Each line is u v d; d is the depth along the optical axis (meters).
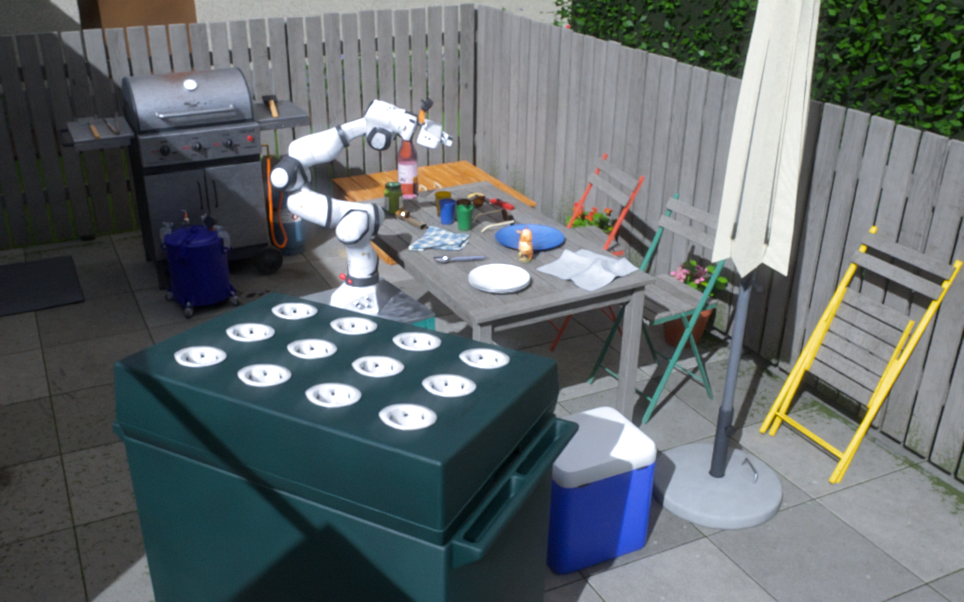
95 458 3.737
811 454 3.757
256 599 2.255
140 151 4.773
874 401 3.494
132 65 5.496
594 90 5.206
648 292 3.998
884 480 3.600
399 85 6.252
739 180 2.960
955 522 3.374
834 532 3.324
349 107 6.165
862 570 3.148
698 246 4.649
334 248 5.719
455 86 6.427
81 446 3.813
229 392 2.039
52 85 5.356
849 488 3.555
